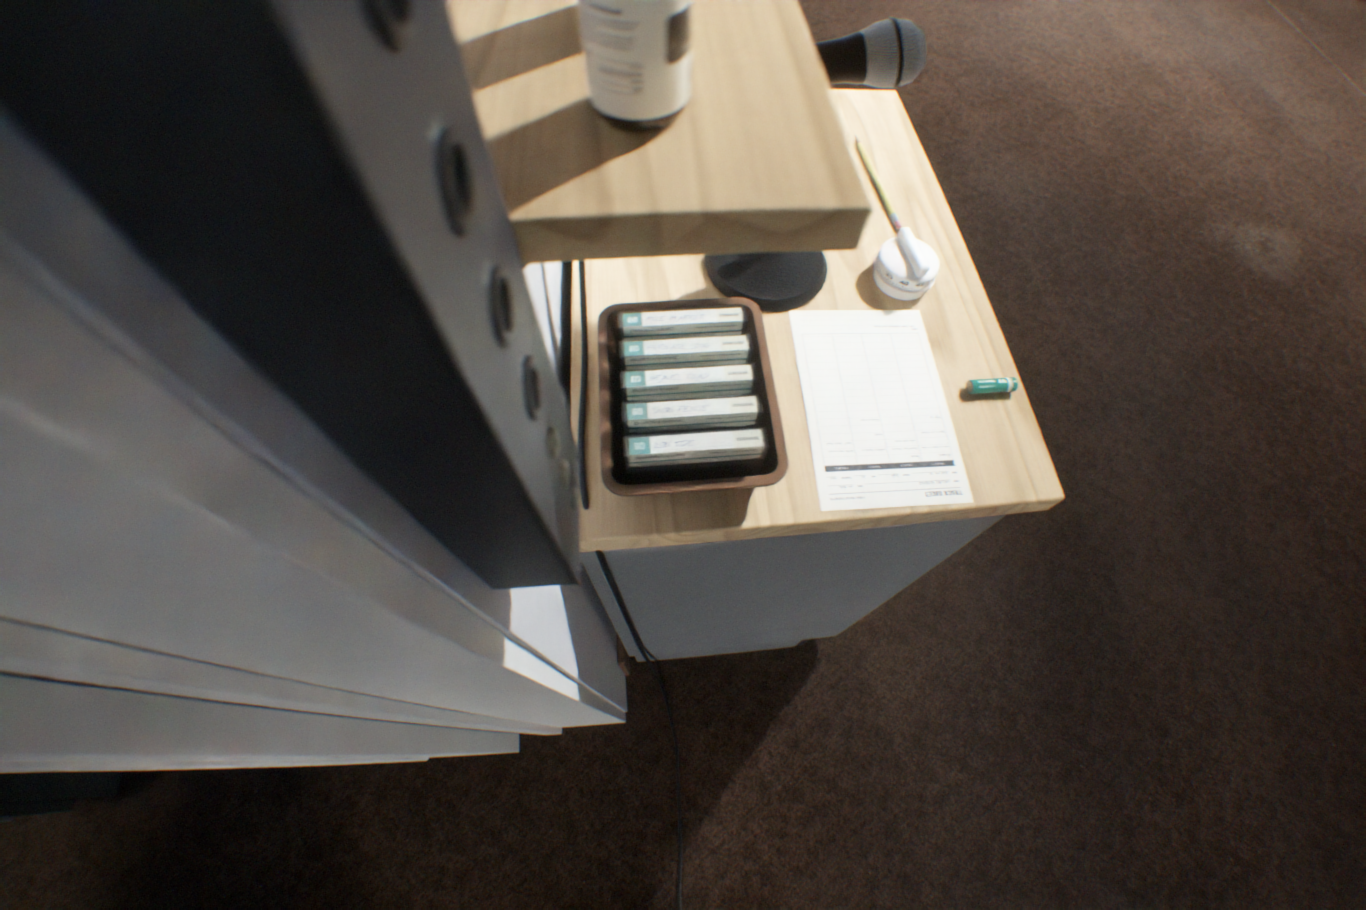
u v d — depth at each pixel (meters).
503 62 0.242
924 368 0.593
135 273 0.092
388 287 0.106
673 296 0.621
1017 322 1.664
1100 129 2.136
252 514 0.127
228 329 0.110
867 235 0.675
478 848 1.039
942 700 1.197
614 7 0.178
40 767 0.322
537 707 0.619
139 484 0.097
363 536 0.182
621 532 0.504
